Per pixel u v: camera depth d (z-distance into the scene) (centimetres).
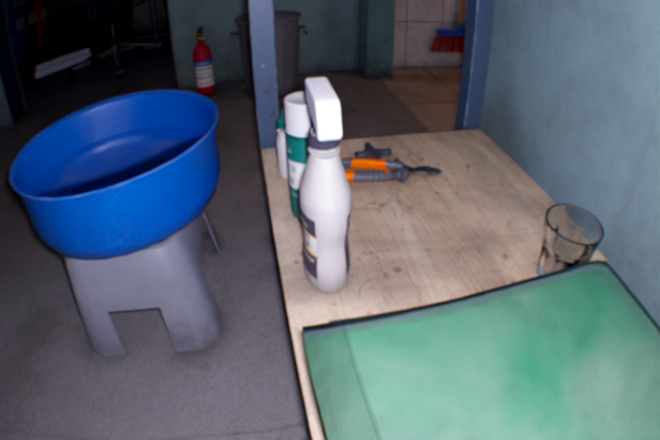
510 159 80.1
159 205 57.3
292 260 57.5
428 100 171.2
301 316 49.5
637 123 50.1
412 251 58.6
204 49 168.8
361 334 36.8
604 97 56.4
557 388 30.3
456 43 206.4
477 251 58.2
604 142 58.5
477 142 85.9
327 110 39.5
